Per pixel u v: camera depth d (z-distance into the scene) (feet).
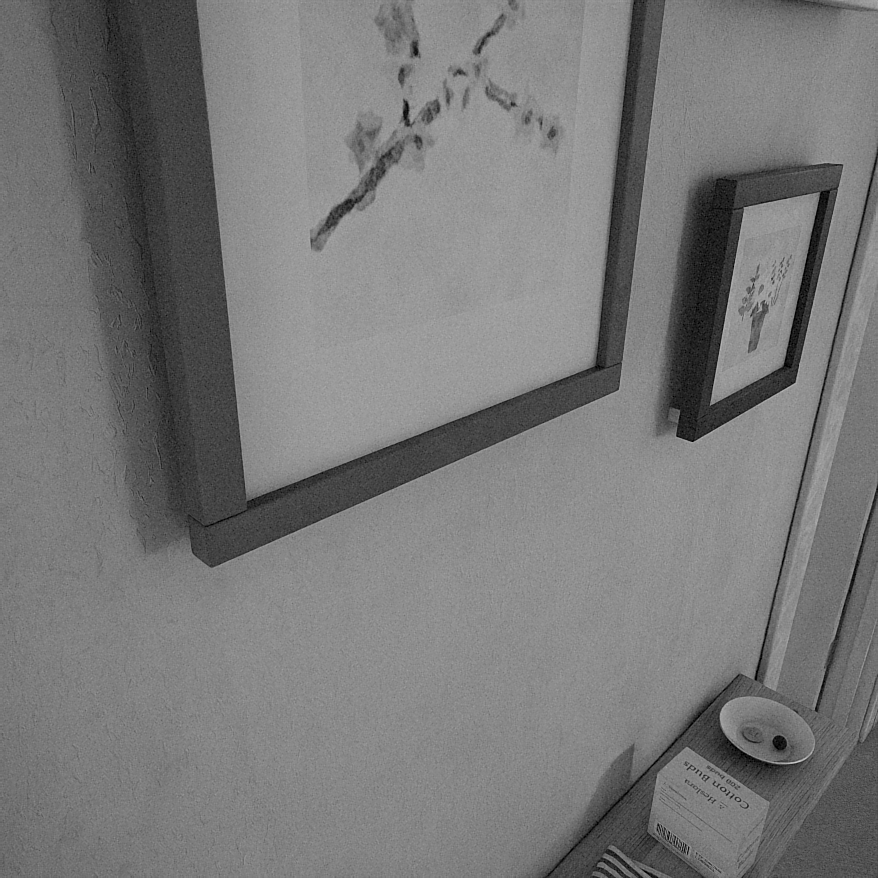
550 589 1.930
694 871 2.495
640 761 2.792
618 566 2.169
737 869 2.410
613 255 1.521
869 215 2.698
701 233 1.928
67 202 0.867
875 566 5.902
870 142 2.558
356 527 1.362
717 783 2.471
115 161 0.890
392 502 1.410
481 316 1.317
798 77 2.046
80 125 0.853
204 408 0.959
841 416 3.116
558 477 1.795
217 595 1.187
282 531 1.112
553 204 1.363
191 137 0.845
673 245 1.848
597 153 1.408
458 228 1.214
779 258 2.131
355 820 1.631
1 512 0.919
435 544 1.539
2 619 0.959
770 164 2.084
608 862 2.478
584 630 2.138
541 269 1.395
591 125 1.371
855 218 2.674
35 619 0.989
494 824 2.105
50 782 1.078
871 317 5.310
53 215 0.861
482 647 1.784
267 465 1.088
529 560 1.815
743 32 1.781
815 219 2.224
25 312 0.871
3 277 0.844
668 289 1.895
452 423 1.339
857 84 2.337
